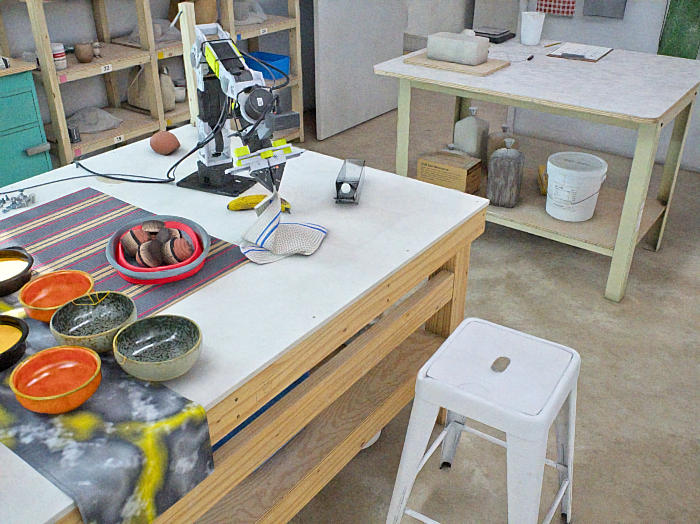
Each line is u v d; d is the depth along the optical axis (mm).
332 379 1627
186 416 1174
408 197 1977
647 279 3142
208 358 1321
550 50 3319
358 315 1555
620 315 2885
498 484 2086
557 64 3073
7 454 1100
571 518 1974
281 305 1483
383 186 2047
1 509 1004
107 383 1254
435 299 1971
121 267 1541
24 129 3045
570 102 2560
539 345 1684
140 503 1126
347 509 2004
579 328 2803
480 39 2966
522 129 4870
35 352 1334
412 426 1639
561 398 1542
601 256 3331
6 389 1238
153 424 1159
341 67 4699
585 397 2433
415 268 1718
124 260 1576
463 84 2783
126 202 1941
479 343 1691
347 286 1552
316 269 1618
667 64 3084
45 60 3094
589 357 2635
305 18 5050
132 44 3668
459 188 3280
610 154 4545
